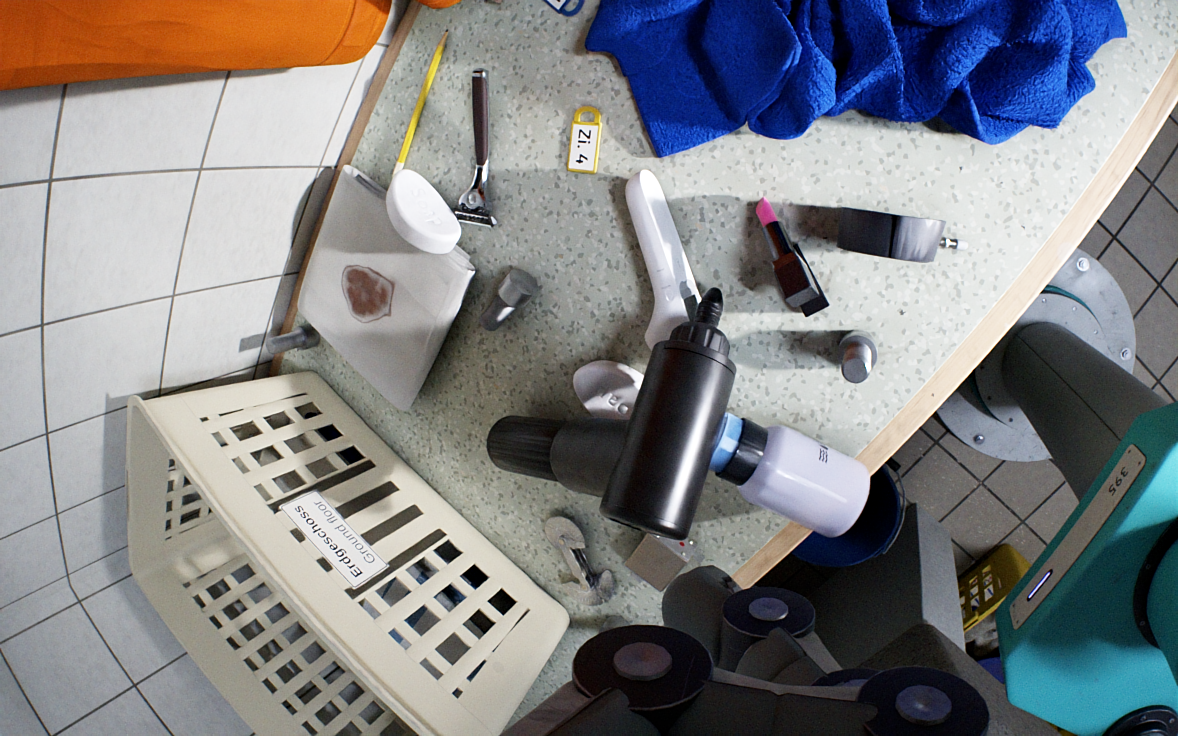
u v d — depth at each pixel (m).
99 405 0.534
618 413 0.518
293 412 0.631
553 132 0.505
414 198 0.540
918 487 1.281
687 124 0.450
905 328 0.425
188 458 0.494
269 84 0.478
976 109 0.327
